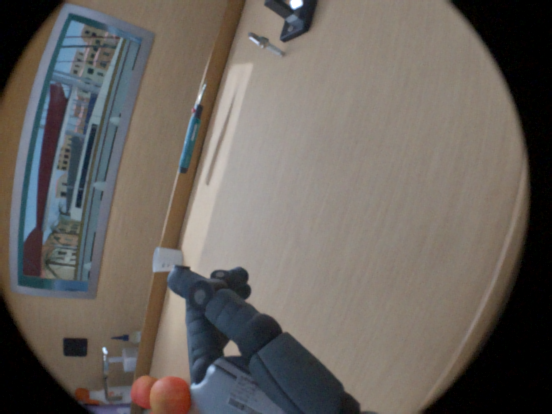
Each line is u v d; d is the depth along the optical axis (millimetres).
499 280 105
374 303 181
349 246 211
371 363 170
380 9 222
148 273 793
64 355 686
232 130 474
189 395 406
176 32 662
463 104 150
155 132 704
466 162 145
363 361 176
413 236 167
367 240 197
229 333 90
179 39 671
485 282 123
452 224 146
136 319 807
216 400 73
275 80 371
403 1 199
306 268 248
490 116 134
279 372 73
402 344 156
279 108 347
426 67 176
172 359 528
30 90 516
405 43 194
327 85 271
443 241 149
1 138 502
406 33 194
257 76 427
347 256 210
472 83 145
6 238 555
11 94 490
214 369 81
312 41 309
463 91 150
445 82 162
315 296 231
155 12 619
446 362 128
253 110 414
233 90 510
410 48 190
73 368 719
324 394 68
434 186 160
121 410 736
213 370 80
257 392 72
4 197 535
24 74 496
